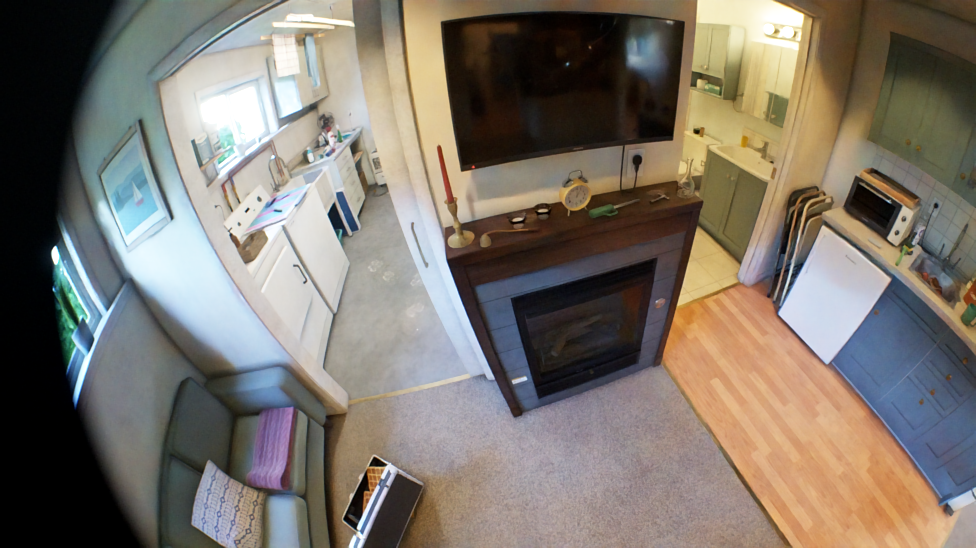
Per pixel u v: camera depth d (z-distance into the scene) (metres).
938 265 1.212
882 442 1.237
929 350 1.032
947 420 0.854
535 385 1.470
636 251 1.199
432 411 1.527
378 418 1.422
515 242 0.930
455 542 0.966
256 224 1.393
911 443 1.105
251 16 0.375
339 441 1.237
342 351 1.745
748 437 1.451
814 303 1.788
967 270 1.049
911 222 1.276
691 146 3.201
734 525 1.067
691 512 1.151
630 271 1.273
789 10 1.753
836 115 1.697
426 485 1.177
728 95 2.601
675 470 1.339
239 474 0.548
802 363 1.811
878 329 1.373
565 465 1.363
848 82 1.560
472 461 1.330
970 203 0.853
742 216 2.462
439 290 1.303
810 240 1.994
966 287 1.023
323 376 1.282
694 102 3.214
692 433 1.501
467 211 0.990
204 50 0.300
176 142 0.347
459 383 1.698
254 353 0.913
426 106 0.745
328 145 2.802
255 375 0.885
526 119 0.837
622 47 0.813
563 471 1.337
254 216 1.492
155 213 0.338
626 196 1.164
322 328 1.738
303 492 0.715
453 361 1.818
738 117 2.709
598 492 1.254
